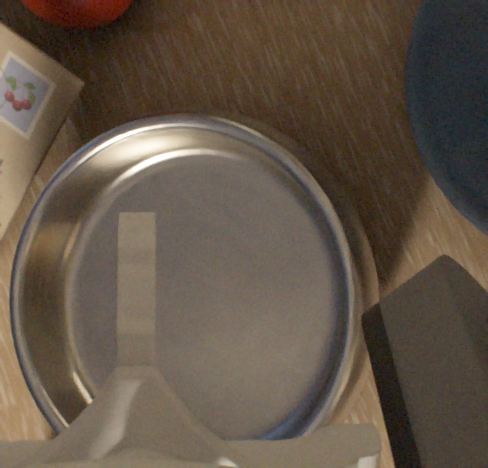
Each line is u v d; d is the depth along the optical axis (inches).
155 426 4.26
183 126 16.10
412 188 16.88
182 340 17.10
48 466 2.38
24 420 19.36
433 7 15.57
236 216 16.78
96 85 18.88
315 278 16.32
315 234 16.31
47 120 17.82
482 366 2.36
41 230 17.13
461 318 2.50
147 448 4.29
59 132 19.14
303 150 15.81
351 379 15.28
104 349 17.59
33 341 17.22
